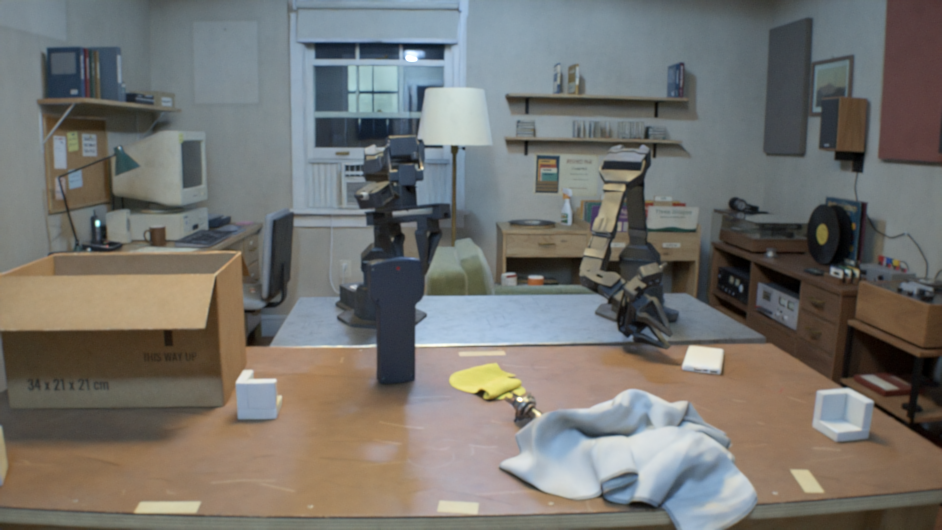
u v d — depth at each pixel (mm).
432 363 1281
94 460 853
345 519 749
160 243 3324
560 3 4210
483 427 994
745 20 4283
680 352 1358
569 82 4248
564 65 4278
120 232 3359
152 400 1033
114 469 832
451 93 3252
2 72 2605
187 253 1202
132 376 1022
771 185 4375
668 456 780
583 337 1537
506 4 4195
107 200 3570
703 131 4395
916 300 2330
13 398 1002
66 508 733
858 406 940
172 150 3418
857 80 3398
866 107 3329
